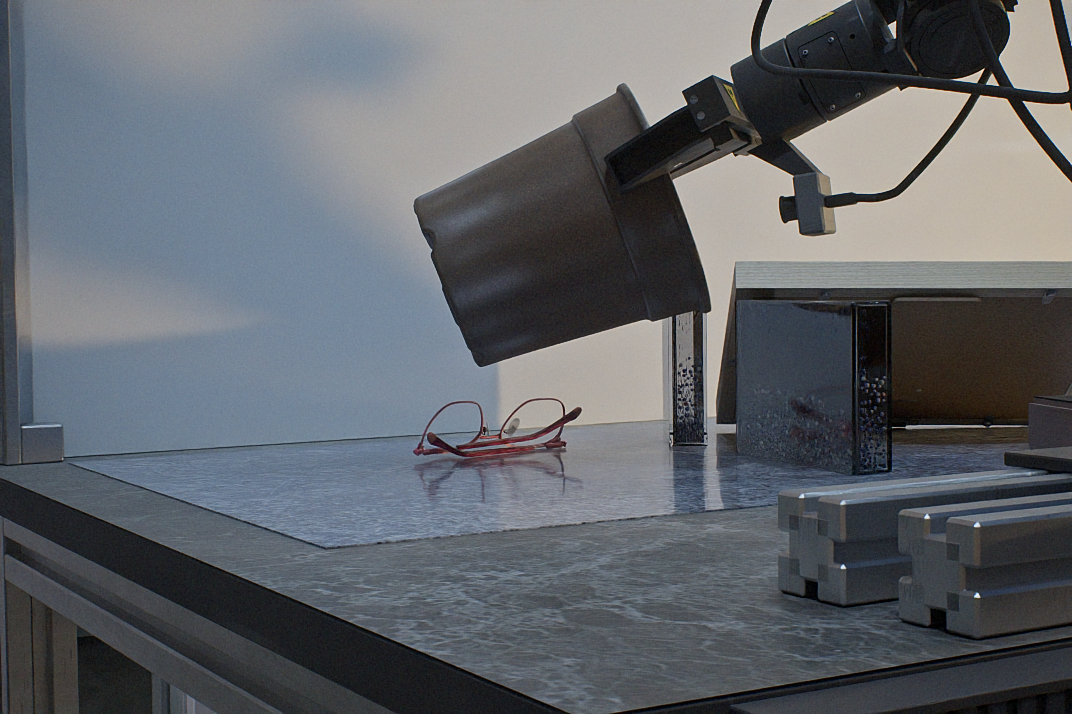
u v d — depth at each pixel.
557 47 1.414
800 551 0.648
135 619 0.909
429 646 0.572
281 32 1.291
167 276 1.251
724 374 1.296
